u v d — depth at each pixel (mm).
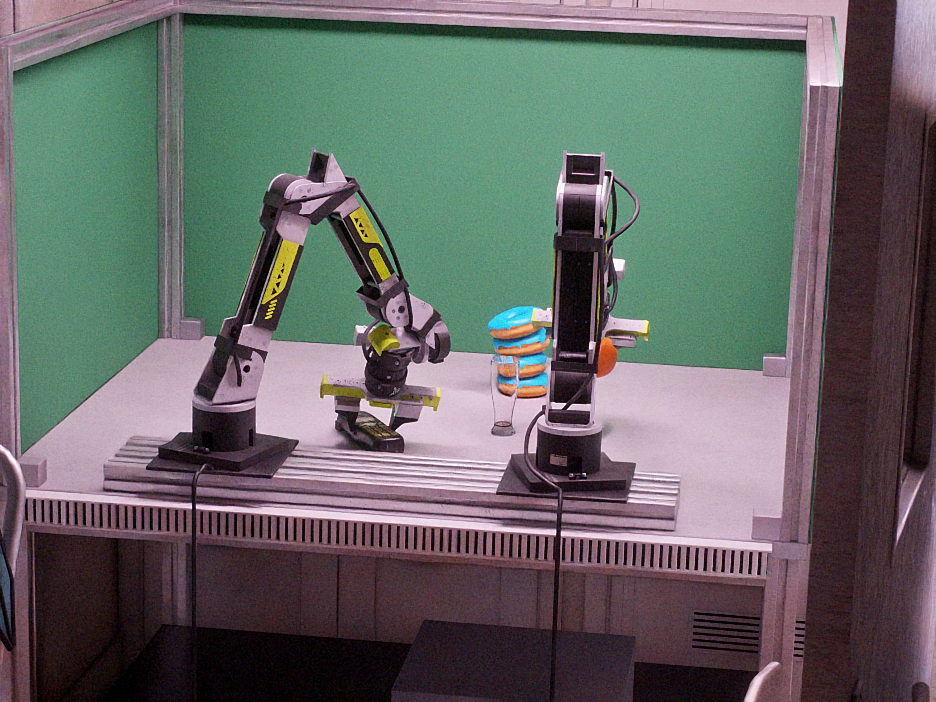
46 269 3556
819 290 3100
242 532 3273
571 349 3308
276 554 4611
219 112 4155
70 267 3677
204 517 3274
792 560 3207
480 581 4553
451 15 4022
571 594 4518
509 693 3647
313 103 4127
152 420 3697
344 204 3349
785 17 3932
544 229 4122
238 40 4118
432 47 4072
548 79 4056
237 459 3291
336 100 4119
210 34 4123
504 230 4133
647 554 3193
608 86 4044
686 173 4061
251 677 4105
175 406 3783
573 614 4527
